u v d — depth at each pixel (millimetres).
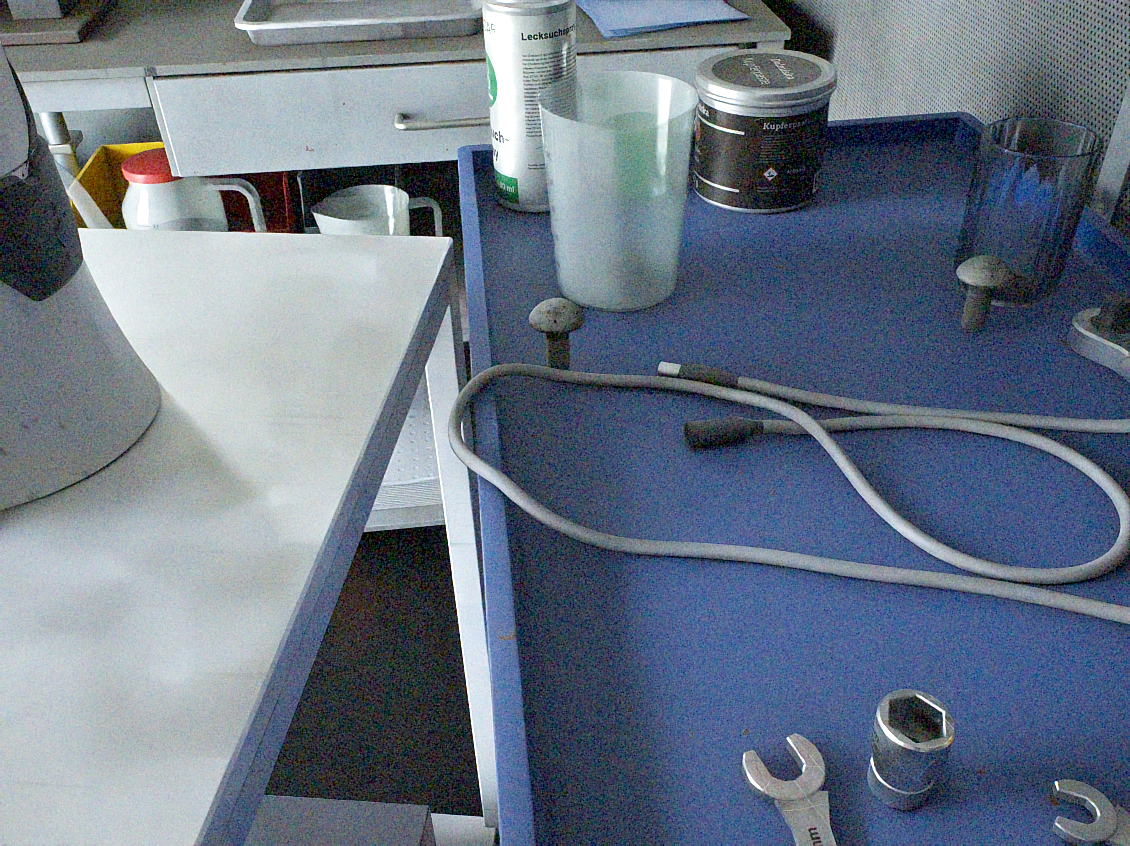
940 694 398
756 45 1217
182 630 407
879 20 1110
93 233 706
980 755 375
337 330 593
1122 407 547
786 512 485
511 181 753
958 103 949
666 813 359
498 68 707
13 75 454
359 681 1513
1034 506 484
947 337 608
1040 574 440
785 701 396
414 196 1791
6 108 427
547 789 368
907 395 561
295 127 1201
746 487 501
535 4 676
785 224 737
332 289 634
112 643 403
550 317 554
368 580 1682
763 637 423
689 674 408
